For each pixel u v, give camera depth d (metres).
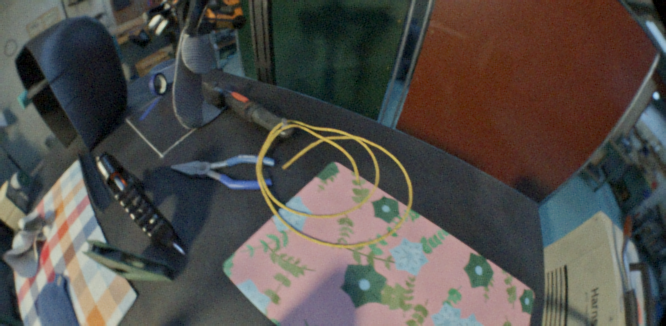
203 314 0.162
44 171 0.228
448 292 0.189
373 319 0.174
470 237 0.237
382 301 0.186
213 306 0.169
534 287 0.177
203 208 0.242
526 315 0.152
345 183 0.282
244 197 0.259
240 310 0.172
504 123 0.962
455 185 0.295
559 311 0.193
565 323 0.163
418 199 0.275
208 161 0.293
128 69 1.840
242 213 0.244
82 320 0.101
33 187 0.190
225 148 0.313
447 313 0.173
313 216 0.244
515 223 0.250
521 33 0.597
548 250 0.321
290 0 1.124
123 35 1.289
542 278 0.184
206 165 0.275
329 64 1.367
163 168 0.277
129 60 1.789
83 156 0.272
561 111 0.665
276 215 0.241
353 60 1.258
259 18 0.542
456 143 1.255
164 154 0.296
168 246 0.181
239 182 0.261
